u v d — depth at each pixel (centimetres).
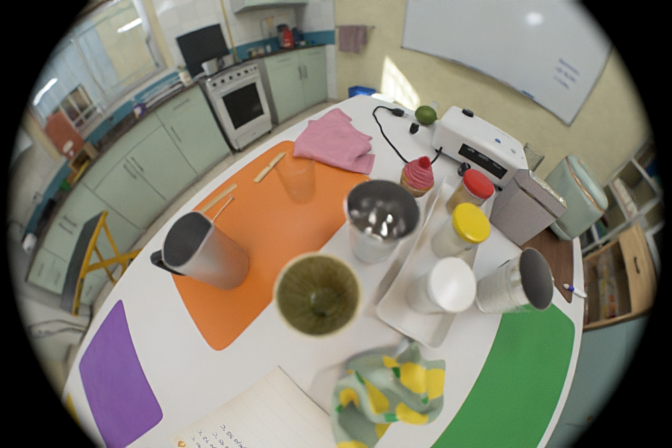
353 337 18.9
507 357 13.8
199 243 20.8
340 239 26.4
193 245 19.9
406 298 21.0
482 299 17.2
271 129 193.8
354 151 35.3
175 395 11.9
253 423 11.7
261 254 25.2
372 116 47.7
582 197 13.5
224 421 11.1
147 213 112.8
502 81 78.5
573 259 19.0
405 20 92.0
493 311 15.6
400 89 157.7
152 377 12.4
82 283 31.1
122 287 20.3
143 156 89.0
